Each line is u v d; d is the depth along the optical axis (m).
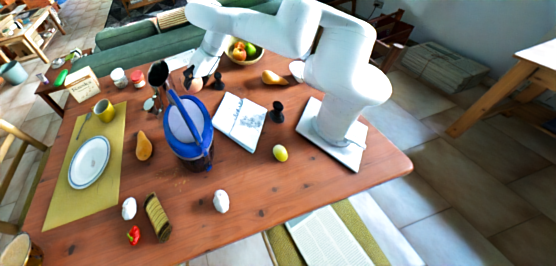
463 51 1.375
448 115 1.215
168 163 0.717
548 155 0.988
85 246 0.577
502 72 1.231
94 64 1.251
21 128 1.801
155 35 1.391
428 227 0.878
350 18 0.371
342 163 0.614
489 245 0.810
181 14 1.407
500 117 1.154
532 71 0.801
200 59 0.567
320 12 0.379
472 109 1.006
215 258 0.929
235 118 0.801
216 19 0.483
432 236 0.856
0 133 1.802
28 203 0.931
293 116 0.765
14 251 0.530
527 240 0.802
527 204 0.876
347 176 0.588
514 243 0.802
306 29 0.370
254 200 0.586
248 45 1.027
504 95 0.890
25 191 1.345
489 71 1.283
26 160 1.531
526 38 1.113
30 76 2.446
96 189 0.692
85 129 0.903
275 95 0.855
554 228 0.812
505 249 0.795
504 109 1.079
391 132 1.202
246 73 0.987
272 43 0.397
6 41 2.349
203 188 0.635
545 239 0.795
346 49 0.363
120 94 1.040
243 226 0.546
